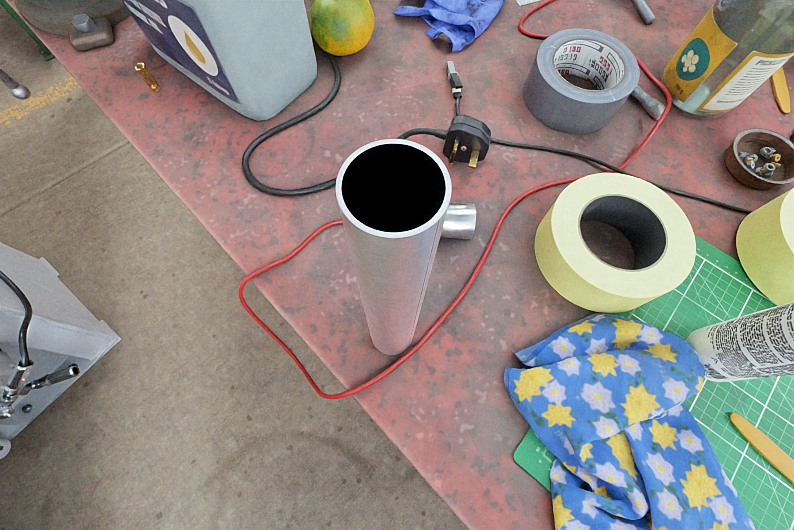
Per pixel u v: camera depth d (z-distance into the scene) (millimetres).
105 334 1192
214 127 454
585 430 301
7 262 1094
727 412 340
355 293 380
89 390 1179
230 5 331
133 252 1348
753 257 374
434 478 321
